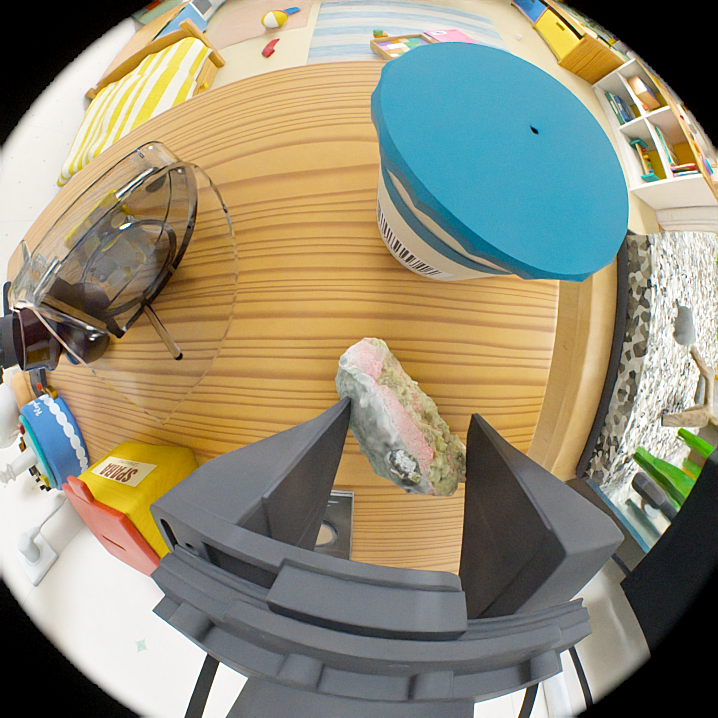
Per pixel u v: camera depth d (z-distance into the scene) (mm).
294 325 128
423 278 120
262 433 146
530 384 131
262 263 121
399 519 161
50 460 112
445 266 73
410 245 75
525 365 128
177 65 301
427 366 131
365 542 170
